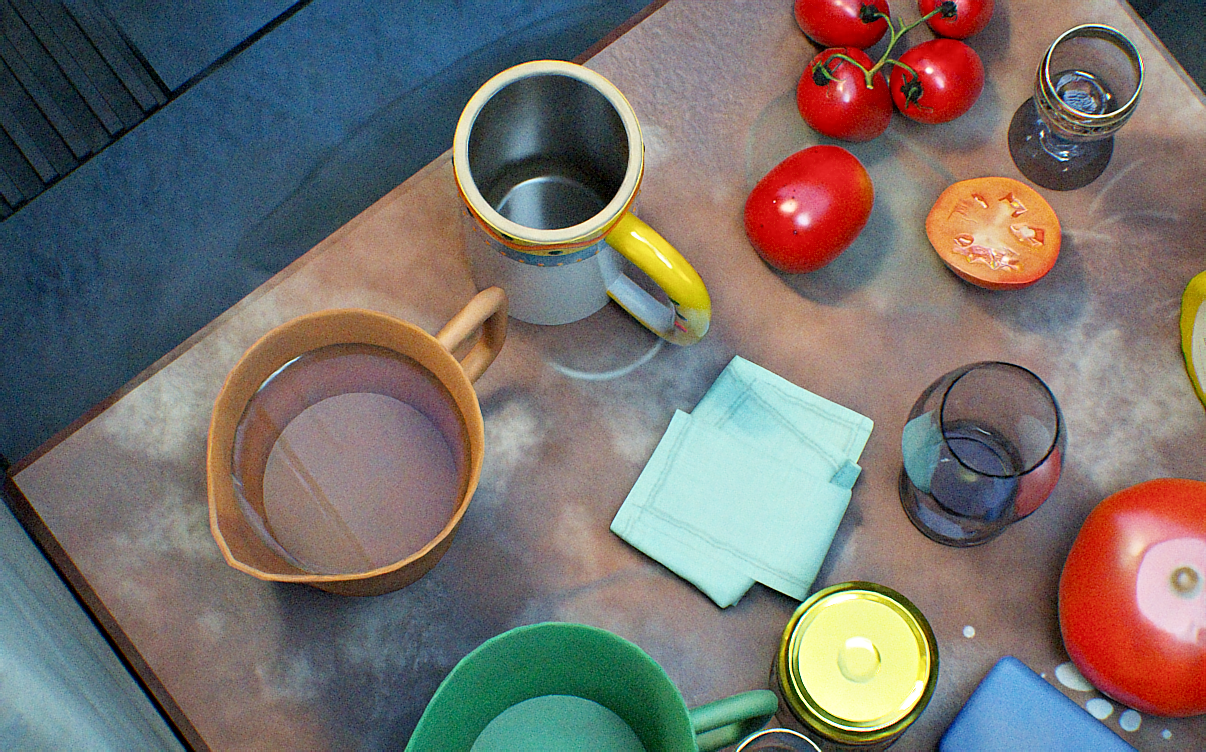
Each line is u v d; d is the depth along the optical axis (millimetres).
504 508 1551
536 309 1540
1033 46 1605
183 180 2330
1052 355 1571
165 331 2306
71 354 2301
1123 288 1579
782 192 1538
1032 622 1544
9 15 2363
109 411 1559
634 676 1446
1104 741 1504
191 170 2331
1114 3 1610
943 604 1545
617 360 1568
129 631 1536
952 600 1545
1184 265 1582
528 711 1527
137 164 2332
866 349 1571
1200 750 1532
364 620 1539
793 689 1444
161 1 2358
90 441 1555
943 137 1594
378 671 1534
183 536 1546
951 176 1589
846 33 1563
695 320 1469
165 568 1543
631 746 1524
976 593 1546
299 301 1572
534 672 1483
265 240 2321
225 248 2319
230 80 2346
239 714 1528
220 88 2345
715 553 1531
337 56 2351
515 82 1446
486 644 1411
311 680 1532
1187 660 1482
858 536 1551
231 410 1452
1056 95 1489
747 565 1530
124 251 2318
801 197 1535
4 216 2331
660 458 1542
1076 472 1559
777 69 1600
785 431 1543
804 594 1535
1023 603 1545
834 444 1558
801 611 1453
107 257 2317
